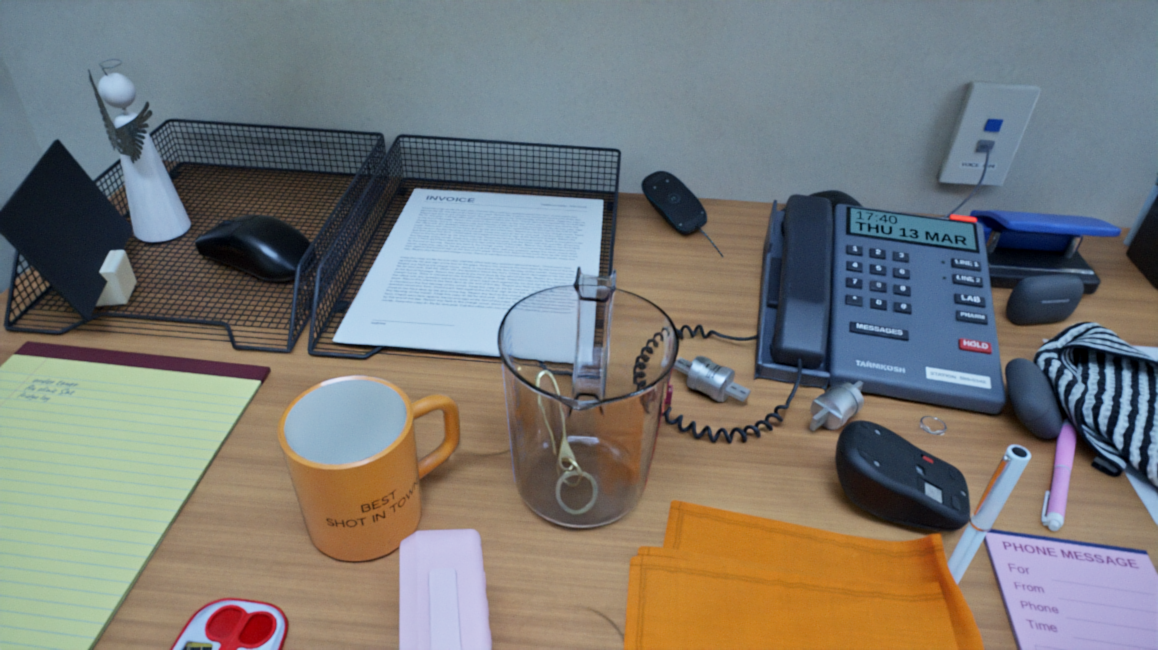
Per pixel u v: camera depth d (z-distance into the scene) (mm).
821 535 549
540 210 876
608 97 870
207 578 508
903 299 707
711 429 630
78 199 710
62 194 690
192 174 924
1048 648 484
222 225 785
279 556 523
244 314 718
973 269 725
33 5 860
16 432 596
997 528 562
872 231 758
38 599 488
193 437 598
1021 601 510
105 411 616
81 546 519
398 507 507
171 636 476
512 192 916
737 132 883
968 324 688
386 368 674
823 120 866
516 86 871
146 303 734
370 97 893
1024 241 825
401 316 717
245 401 631
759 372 678
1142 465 589
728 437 609
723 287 787
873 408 656
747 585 513
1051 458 618
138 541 523
